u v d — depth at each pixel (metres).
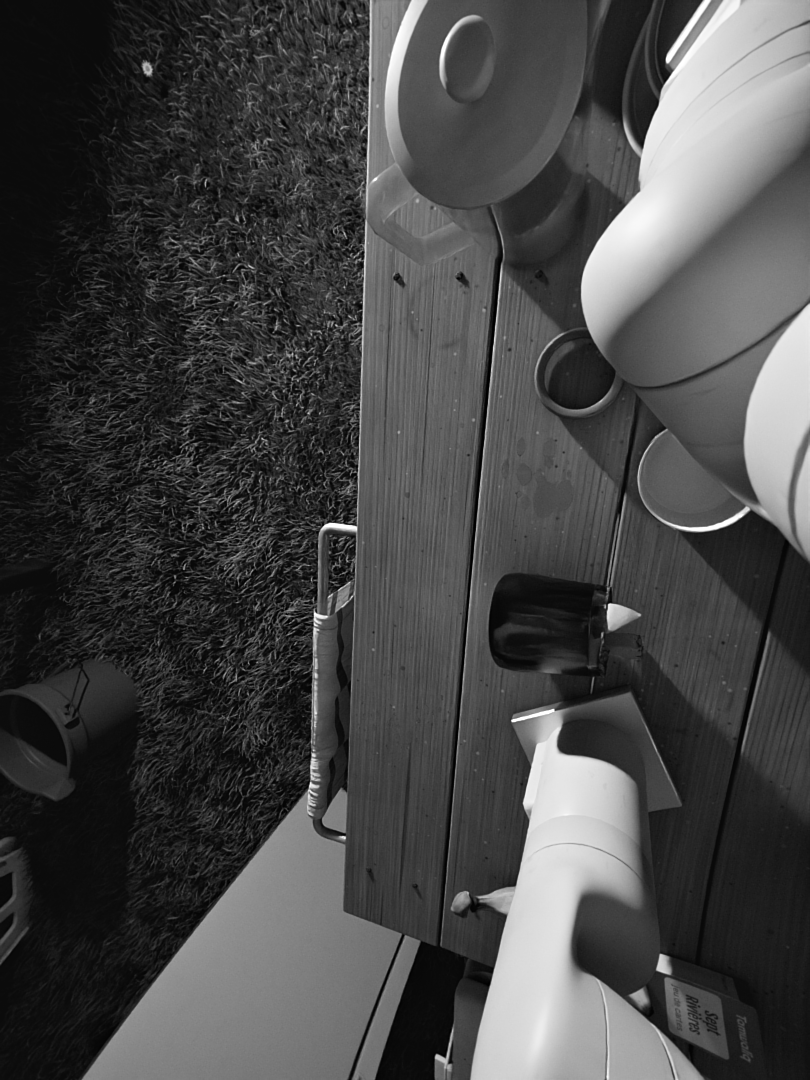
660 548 0.509
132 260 1.492
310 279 1.362
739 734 0.525
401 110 0.322
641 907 0.364
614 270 0.157
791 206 0.134
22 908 2.292
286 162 1.318
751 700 0.515
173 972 1.106
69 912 2.226
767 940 0.560
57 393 1.650
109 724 1.742
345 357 1.373
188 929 2.010
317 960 1.264
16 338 1.650
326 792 0.728
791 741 0.510
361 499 0.597
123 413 1.607
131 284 1.531
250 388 1.449
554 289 0.490
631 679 0.545
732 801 0.539
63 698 1.644
